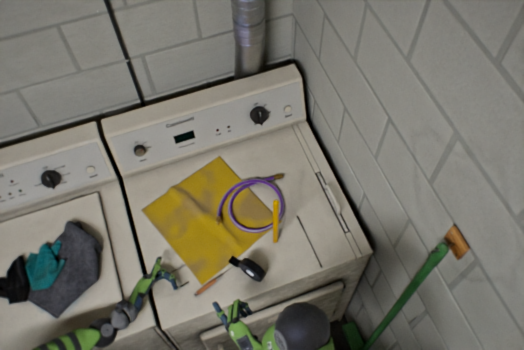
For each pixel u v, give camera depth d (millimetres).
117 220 1660
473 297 1134
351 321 2304
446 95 983
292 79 1729
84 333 1306
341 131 1626
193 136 1724
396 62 1135
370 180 1517
